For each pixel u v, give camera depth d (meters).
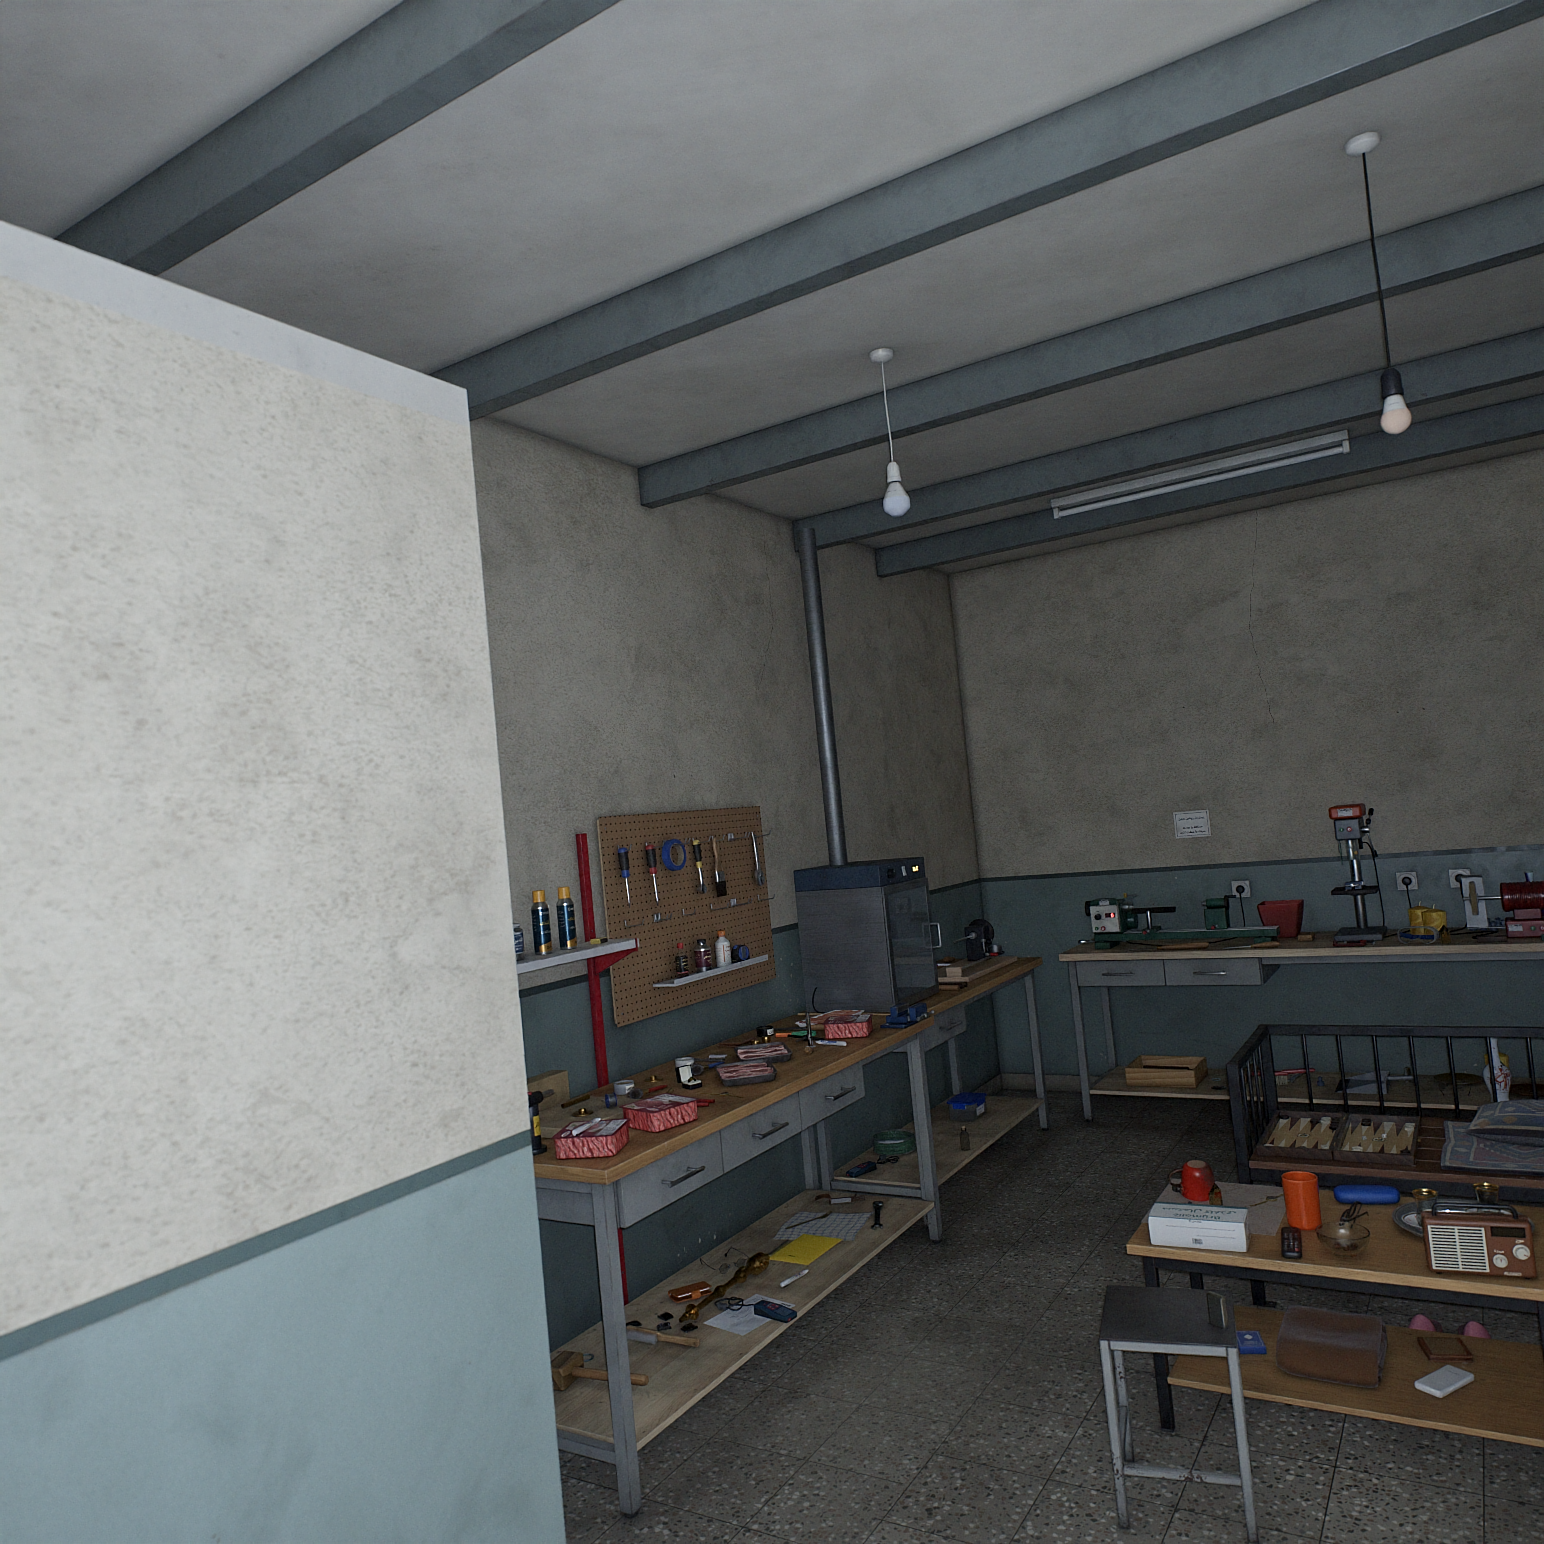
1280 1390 2.803
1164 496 5.130
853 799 5.415
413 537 1.665
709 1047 4.186
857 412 3.754
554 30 1.723
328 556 1.536
